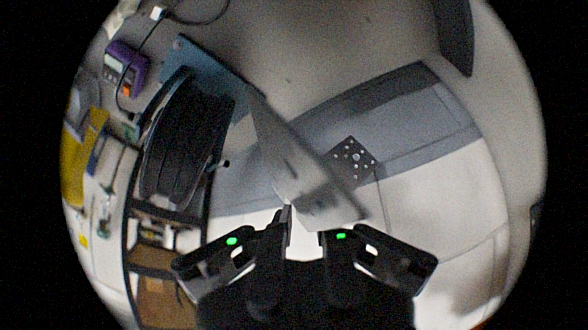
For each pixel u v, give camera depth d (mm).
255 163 504
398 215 211
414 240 178
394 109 278
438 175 188
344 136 333
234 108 237
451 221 148
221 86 212
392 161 249
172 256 720
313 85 244
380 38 159
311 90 254
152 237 1263
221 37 145
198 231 650
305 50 185
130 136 1181
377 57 190
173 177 109
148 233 1223
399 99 276
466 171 153
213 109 133
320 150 359
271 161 91
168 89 147
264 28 148
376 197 246
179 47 125
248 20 132
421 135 226
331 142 348
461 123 174
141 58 102
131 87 119
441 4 53
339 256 56
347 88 251
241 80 210
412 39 146
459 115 179
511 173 61
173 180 110
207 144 119
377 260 67
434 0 58
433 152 204
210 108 131
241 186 508
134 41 70
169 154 100
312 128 402
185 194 120
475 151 146
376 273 66
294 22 144
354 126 326
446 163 183
